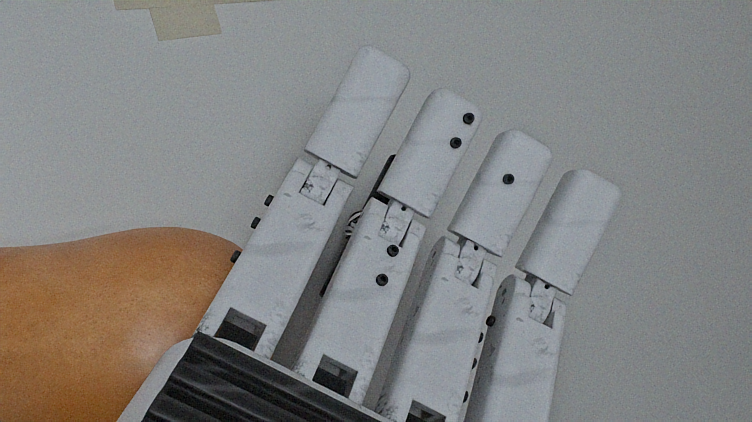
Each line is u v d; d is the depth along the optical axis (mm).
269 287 114
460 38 262
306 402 90
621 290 314
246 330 119
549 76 291
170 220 193
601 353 304
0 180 169
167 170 193
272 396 89
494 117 271
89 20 183
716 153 368
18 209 171
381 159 237
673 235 341
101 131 183
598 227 139
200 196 198
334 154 131
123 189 186
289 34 218
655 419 325
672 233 341
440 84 255
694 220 353
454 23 260
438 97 135
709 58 368
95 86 183
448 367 120
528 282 144
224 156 203
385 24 241
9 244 170
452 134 134
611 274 310
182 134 196
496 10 274
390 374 123
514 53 279
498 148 138
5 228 169
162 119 193
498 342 131
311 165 135
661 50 342
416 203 134
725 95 376
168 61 195
